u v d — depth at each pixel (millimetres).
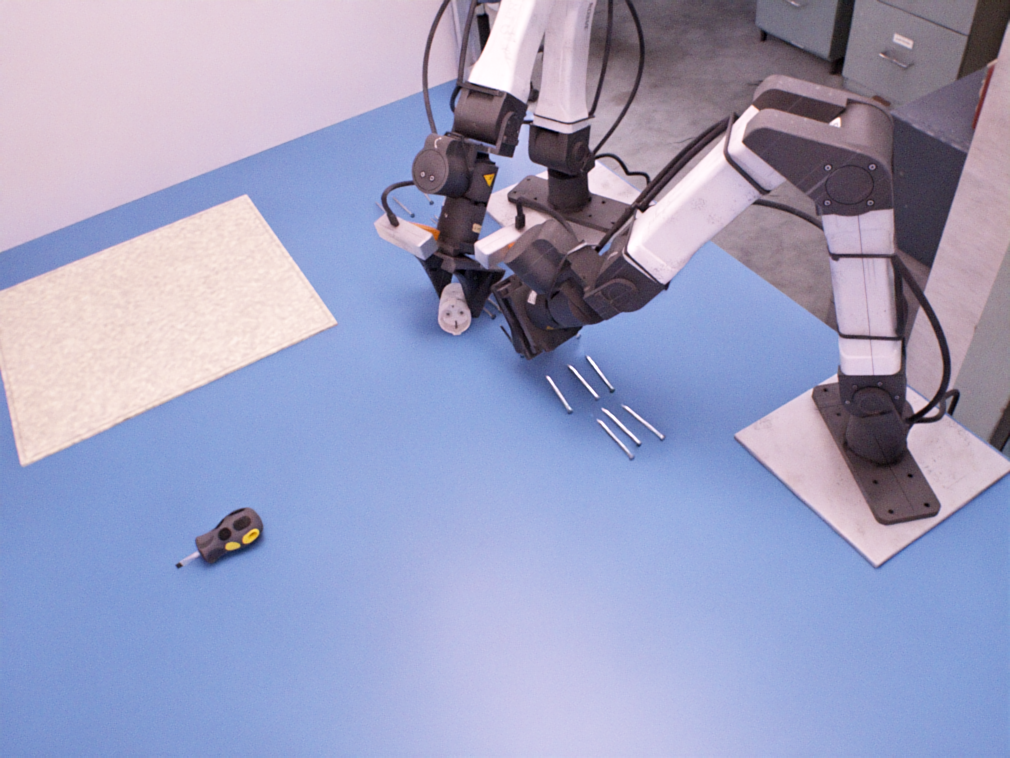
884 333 820
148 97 1412
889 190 705
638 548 920
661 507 954
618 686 817
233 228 1403
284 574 939
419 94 1670
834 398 1015
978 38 2734
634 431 1033
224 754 805
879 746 755
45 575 966
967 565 869
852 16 3192
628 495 969
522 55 1060
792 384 1061
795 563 890
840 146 680
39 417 1139
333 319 1221
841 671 806
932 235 1854
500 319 1194
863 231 745
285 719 824
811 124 696
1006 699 772
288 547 963
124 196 1488
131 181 1479
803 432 997
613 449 1017
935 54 2832
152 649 889
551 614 876
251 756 802
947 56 2796
